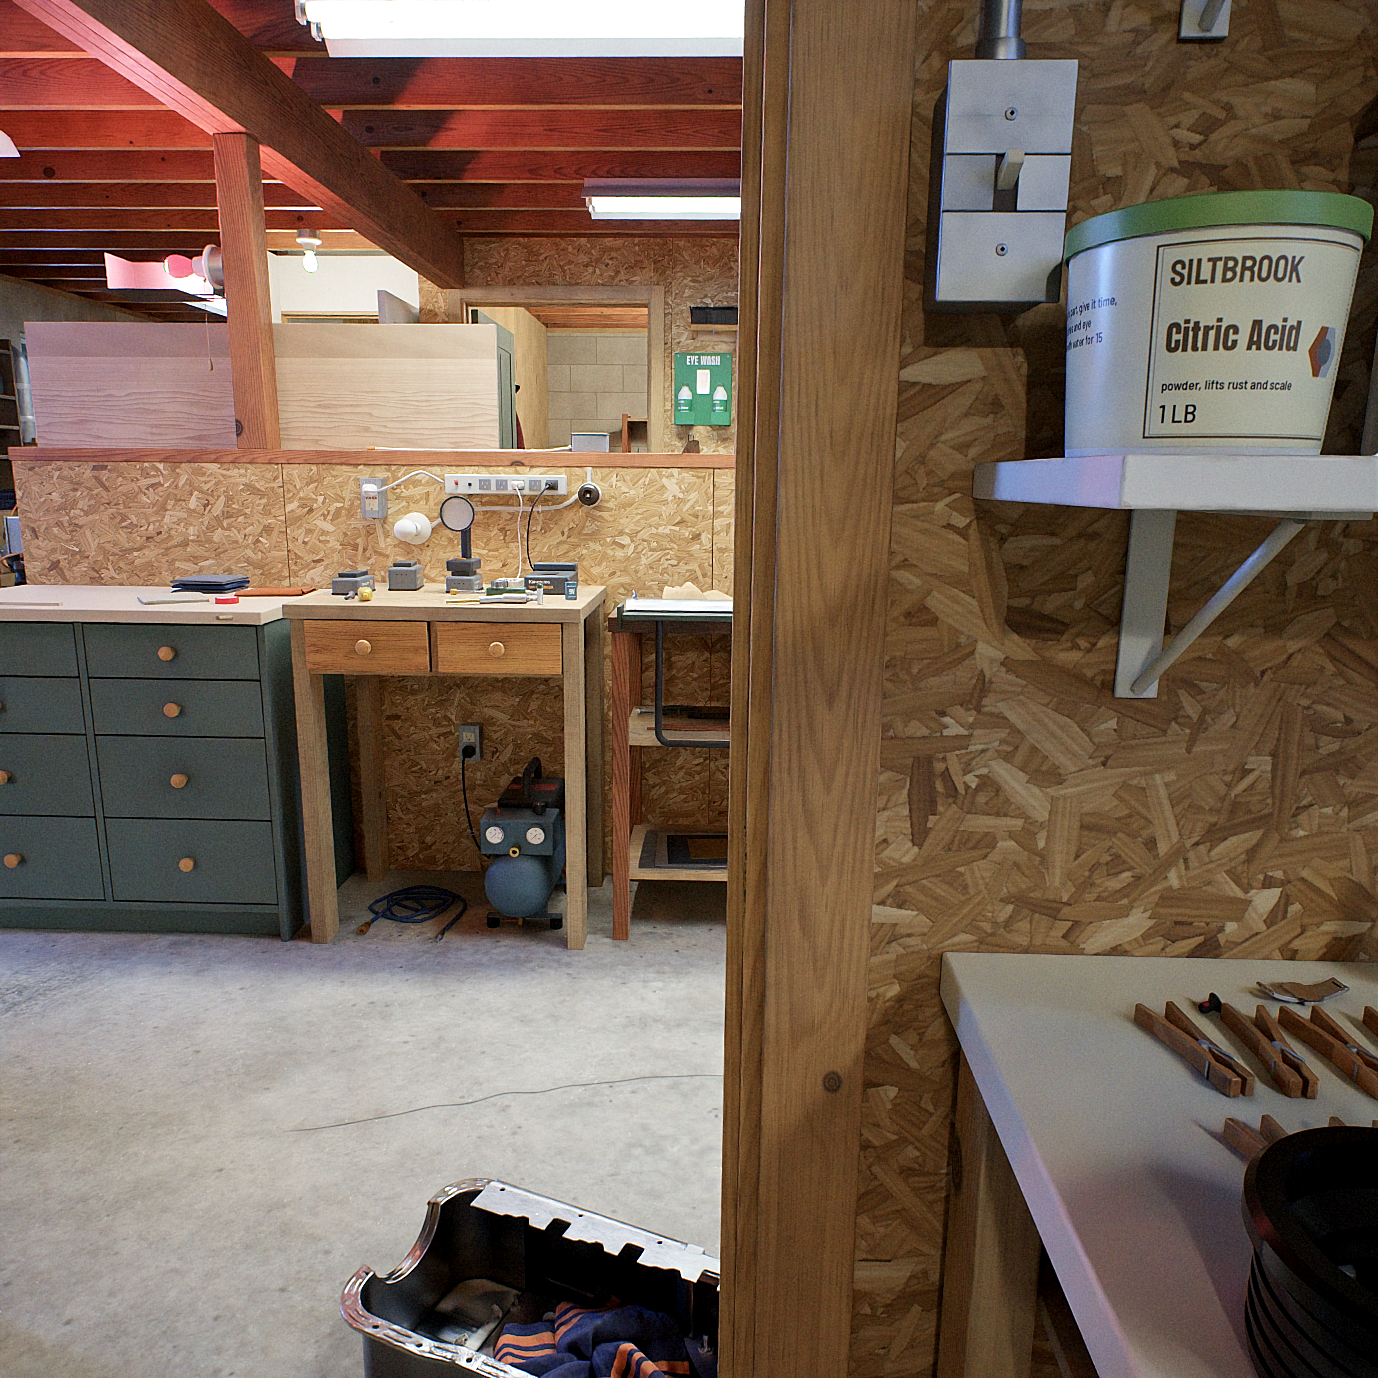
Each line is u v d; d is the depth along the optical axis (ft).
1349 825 1.981
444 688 9.891
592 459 9.389
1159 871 2.014
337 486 9.526
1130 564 1.874
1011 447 1.857
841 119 1.710
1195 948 2.044
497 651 7.936
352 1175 5.803
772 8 1.721
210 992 7.836
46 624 8.193
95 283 21.097
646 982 8.064
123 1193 5.638
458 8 7.652
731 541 9.506
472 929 8.976
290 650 8.638
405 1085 6.666
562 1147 6.065
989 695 1.953
